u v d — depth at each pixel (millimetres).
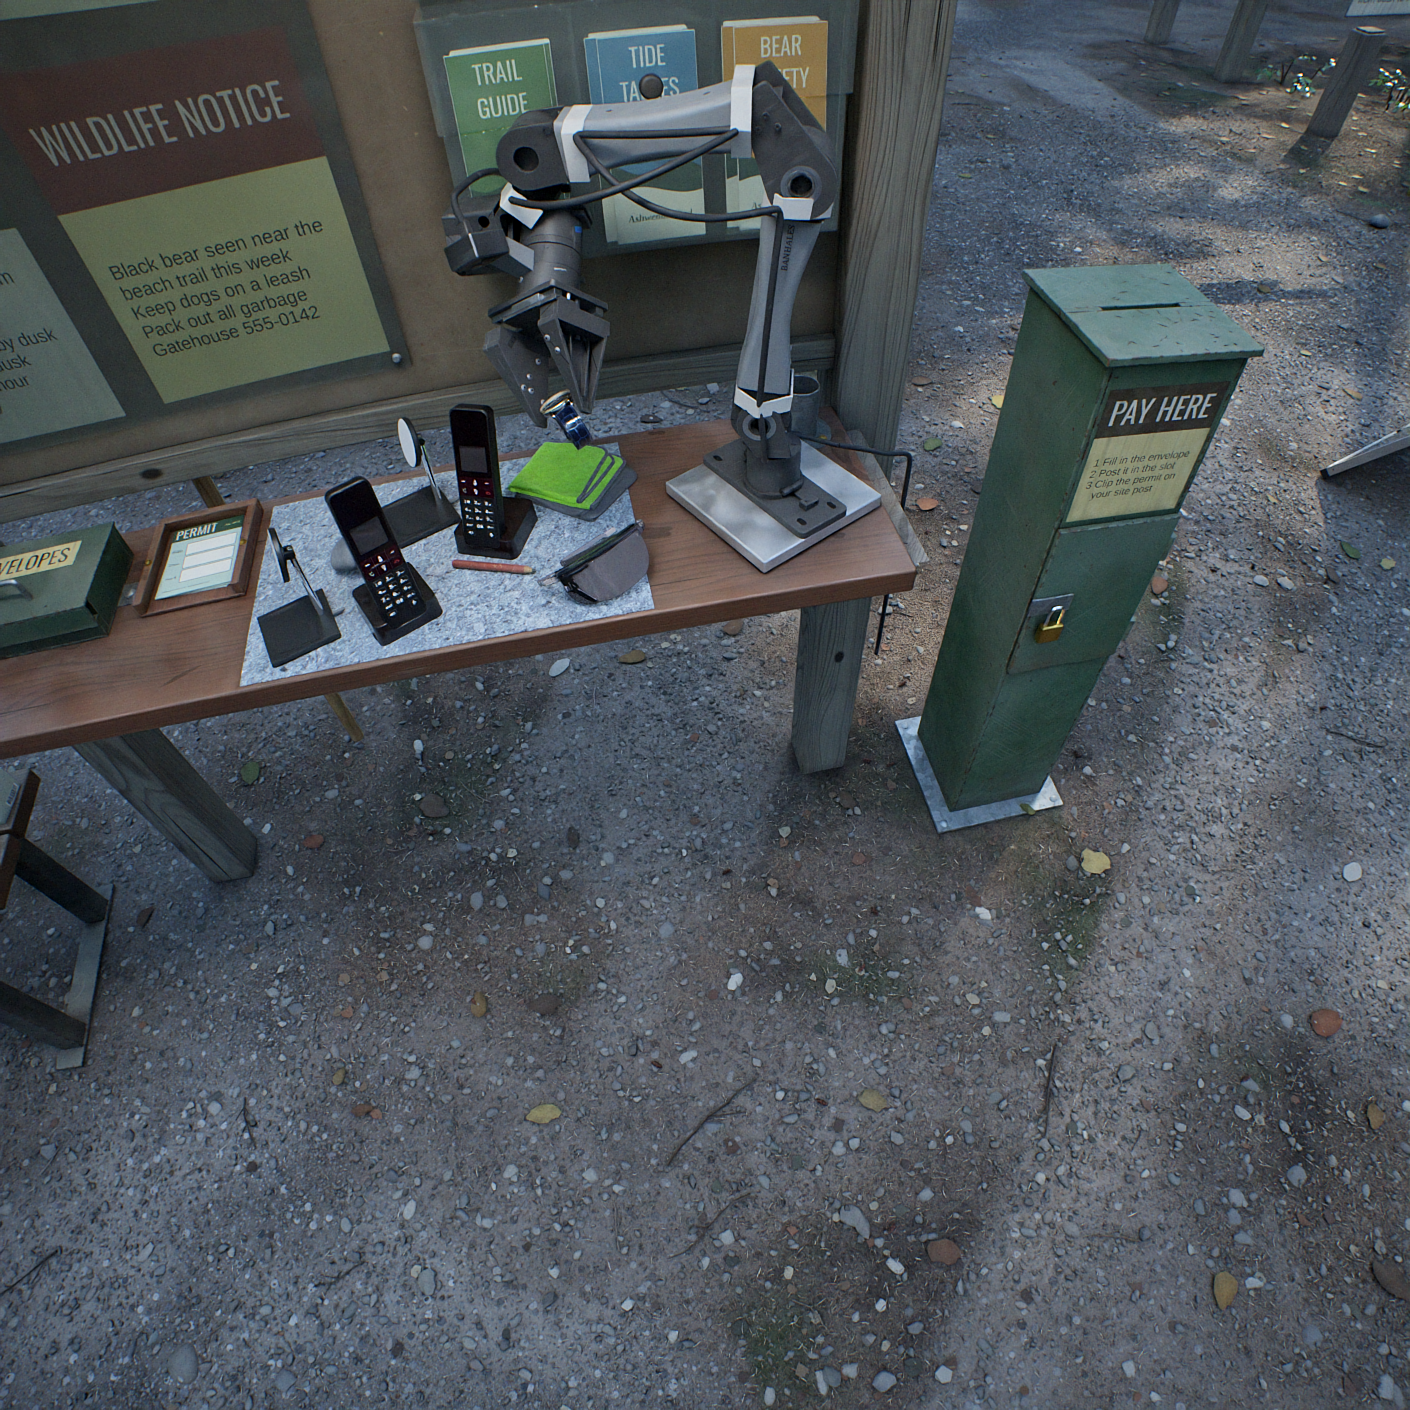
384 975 1663
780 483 992
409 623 928
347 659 918
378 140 800
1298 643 2111
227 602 980
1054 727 1647
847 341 1077
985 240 3530
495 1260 1353
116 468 998
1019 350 1176
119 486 1019
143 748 1429
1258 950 1634
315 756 1981
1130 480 1141
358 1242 1367
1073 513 1173
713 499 1023
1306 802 1836
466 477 940
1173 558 2313
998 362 2909
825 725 1779
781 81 691
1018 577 1333
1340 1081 1467
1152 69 5332
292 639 927
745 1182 1427
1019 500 1277
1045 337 1100
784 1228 1381
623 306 1017
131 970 1660
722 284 1019
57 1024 1493
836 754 1878
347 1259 1349
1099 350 971
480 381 1056
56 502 1011
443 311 969
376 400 1041
